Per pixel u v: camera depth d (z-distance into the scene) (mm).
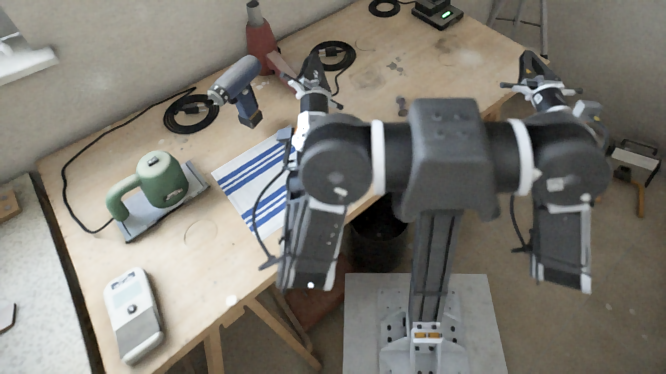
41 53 1031
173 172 1001
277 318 1168
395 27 1488
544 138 641
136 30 1159
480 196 639
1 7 1041
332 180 649
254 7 1213
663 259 1742
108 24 1108
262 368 1530
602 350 1546
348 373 1097
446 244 801
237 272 941
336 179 650
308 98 911
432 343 1063
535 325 1590
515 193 652
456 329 1137
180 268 953
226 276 936
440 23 1455
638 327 1593
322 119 682
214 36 1313
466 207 659
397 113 1222
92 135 1214
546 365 1515
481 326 1155
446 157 591
